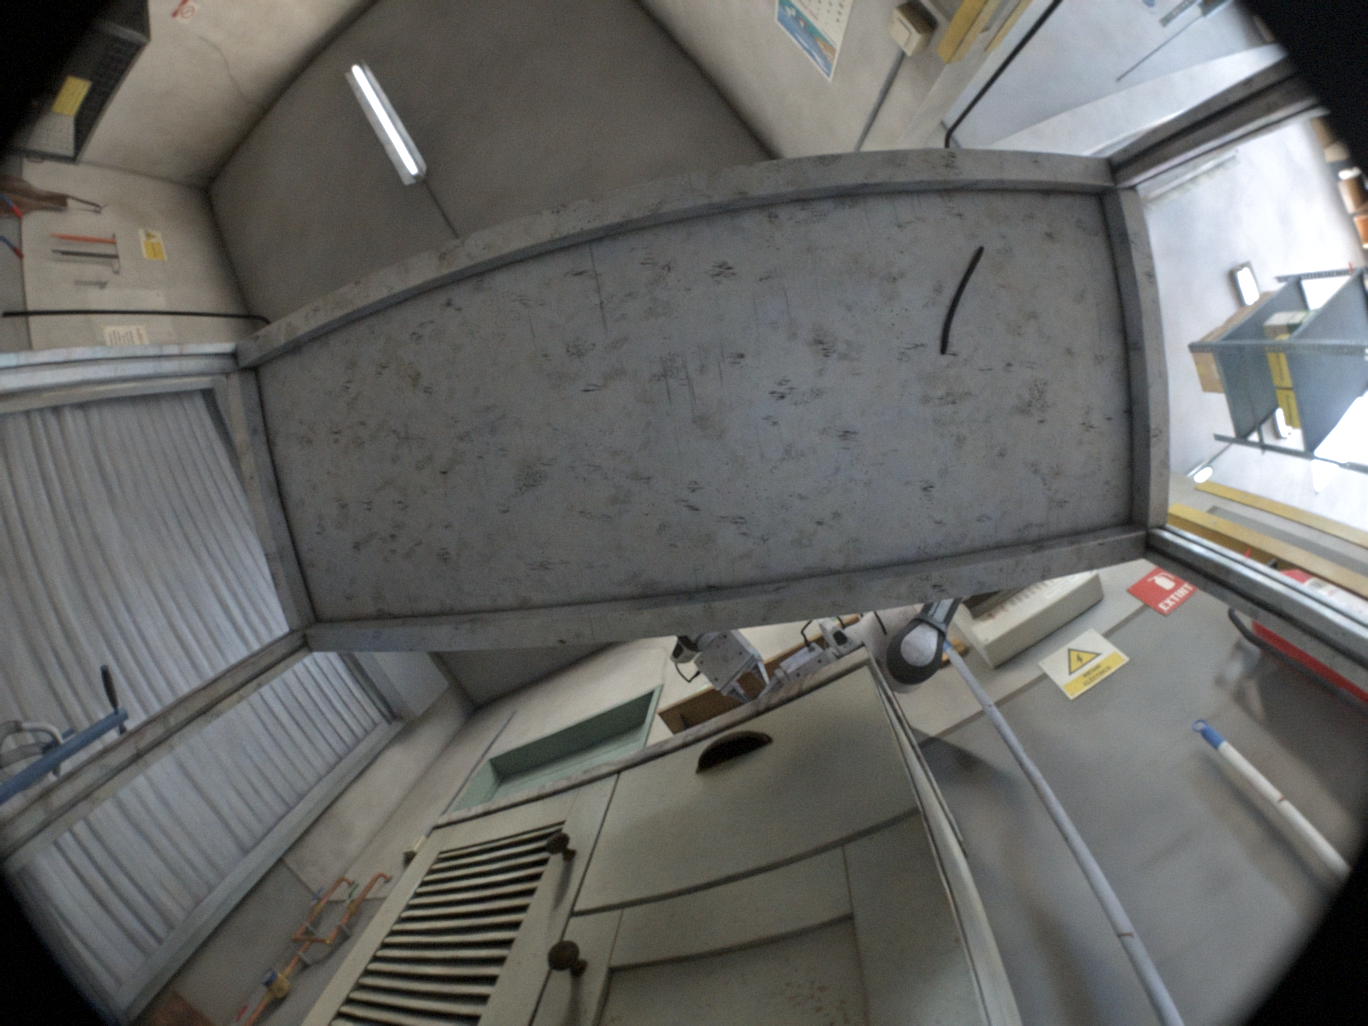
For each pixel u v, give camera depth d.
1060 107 1.838
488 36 2.146
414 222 2.481
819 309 0.498
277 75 2.143
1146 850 0.441
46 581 1.035
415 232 2.495
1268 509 0.610
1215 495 0.770
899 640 0.833
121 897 0.779
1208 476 2.132
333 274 2.611
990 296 0.466
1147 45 1.536
